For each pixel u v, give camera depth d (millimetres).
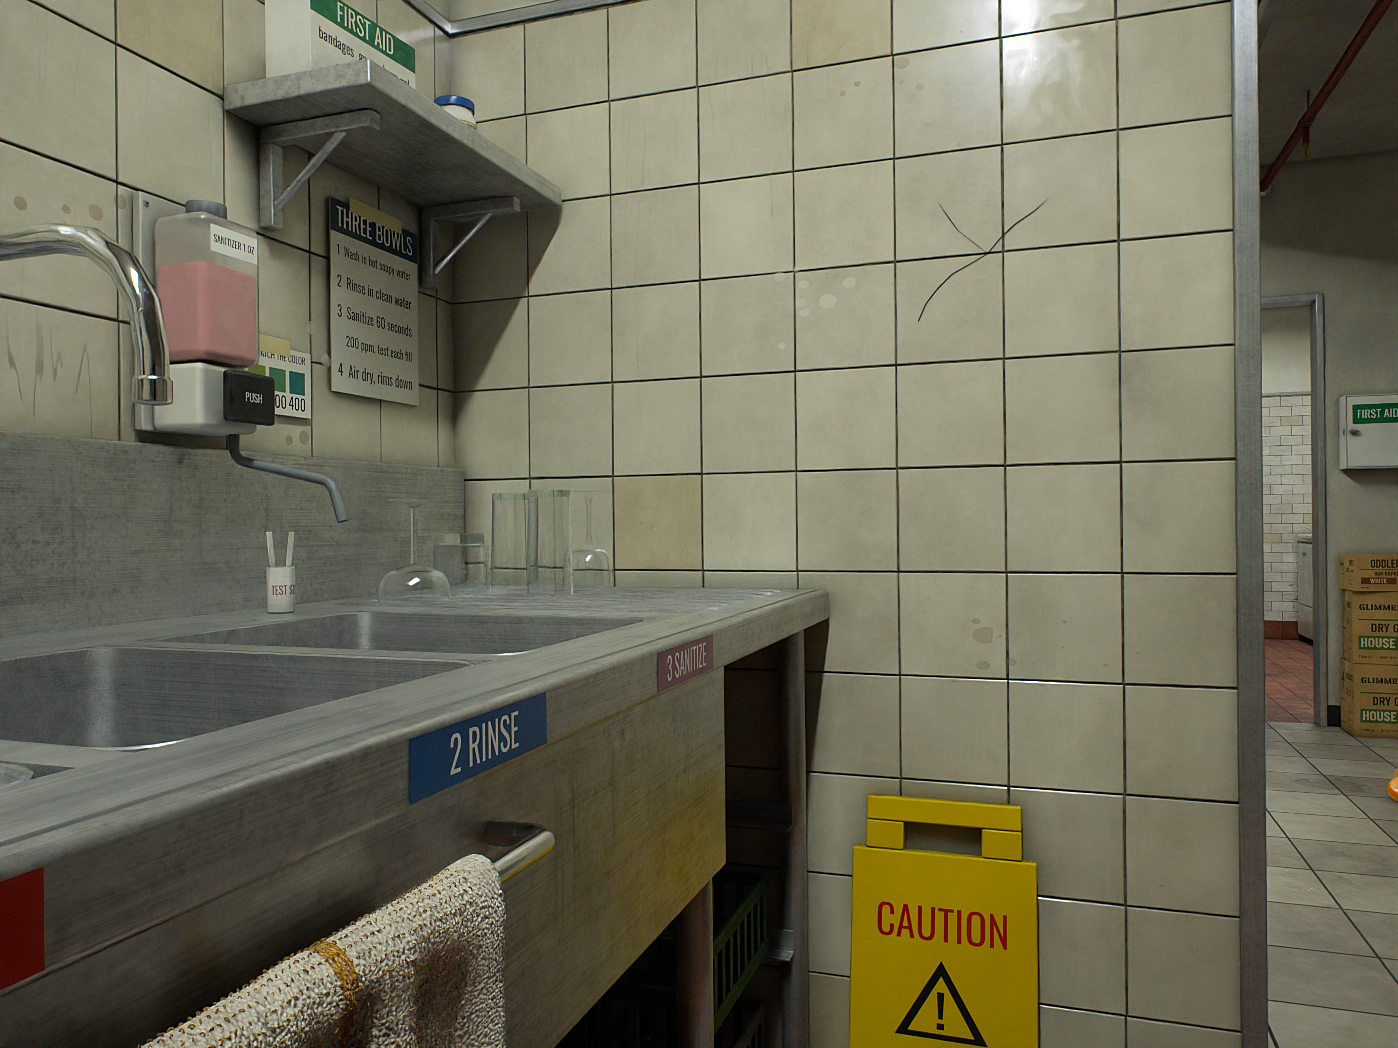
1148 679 1388
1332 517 4749
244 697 841
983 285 1457
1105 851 1407
